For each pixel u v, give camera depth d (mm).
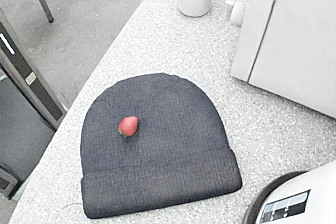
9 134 1162
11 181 1006
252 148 418
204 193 371
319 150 410
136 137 409
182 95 436
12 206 1279
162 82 445
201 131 410
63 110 1110
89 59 1639
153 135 409
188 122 418
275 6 299
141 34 520
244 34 362
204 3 512
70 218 383
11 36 698
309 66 352
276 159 409
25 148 1131
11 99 1240
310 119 434
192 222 376
